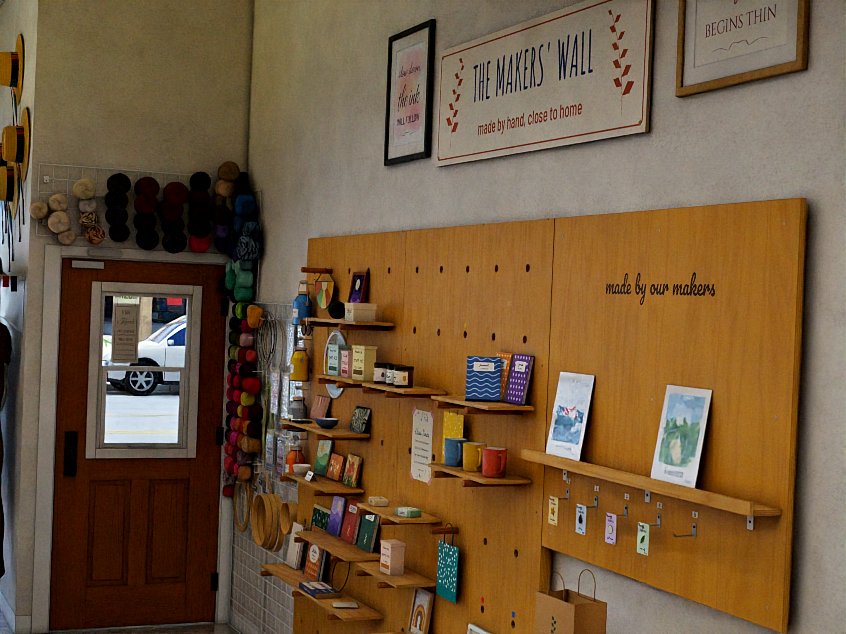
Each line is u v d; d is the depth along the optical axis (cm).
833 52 332.8
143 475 769.4
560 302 440.0
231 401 779.6
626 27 415.7
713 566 361.2
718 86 371.8
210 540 785.6
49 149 743.9
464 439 485.0
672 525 379.0
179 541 778.9
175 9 769.0
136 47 761.0
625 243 405.7
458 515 504.1
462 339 505.7
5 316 823.2
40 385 744.4
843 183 328.2
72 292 751.1
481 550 486.0
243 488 774.6
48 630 750.6
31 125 746.9
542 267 451.7
